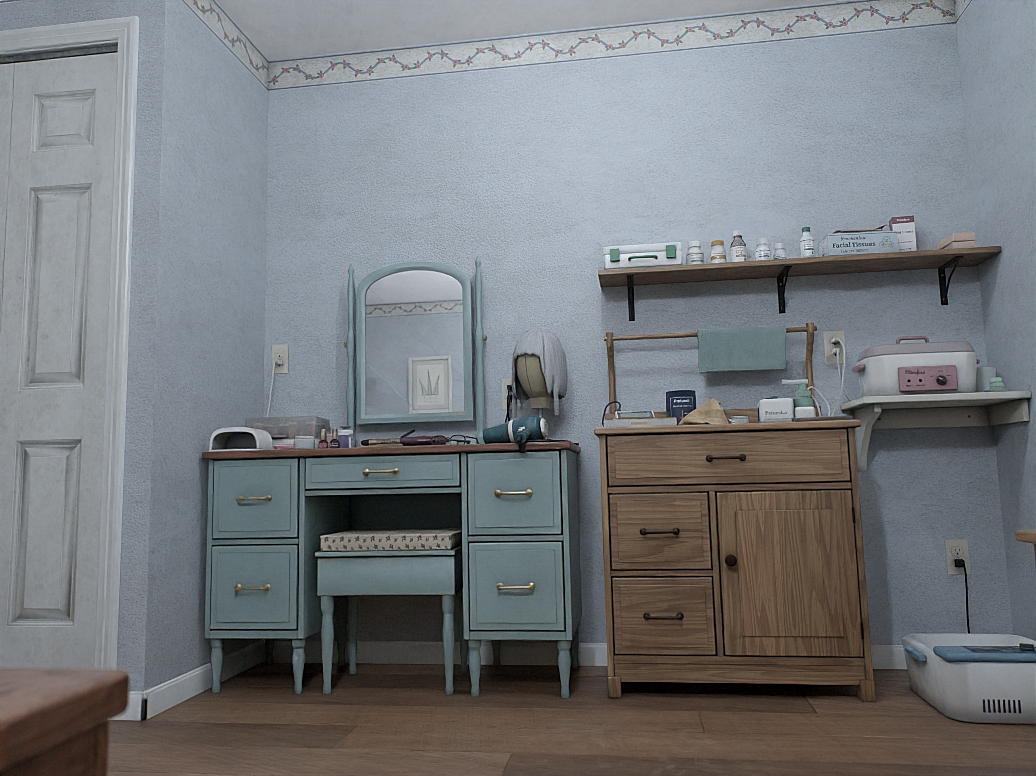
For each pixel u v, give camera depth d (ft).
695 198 9.726
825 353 9.278
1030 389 8.077
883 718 7.039
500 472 8.163
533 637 7.956
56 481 8.002
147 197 8.160
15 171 8.475
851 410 9.122
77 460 8.026
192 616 8.423
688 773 5.843
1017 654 6.837
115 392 7.915
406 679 8.799
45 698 2.206
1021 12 7.964
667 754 6.252
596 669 9.051
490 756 6.293
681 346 9.545
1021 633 8.488
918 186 9.359
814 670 7.645
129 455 7.862
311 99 10.629
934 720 6.954
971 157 9.228
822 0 9.729
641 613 7.897
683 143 9.826
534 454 8.142
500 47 10.321
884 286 9.285
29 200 8.419
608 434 8.130
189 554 8.413
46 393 8.123
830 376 9.257
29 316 8.292
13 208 8.426
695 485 7.996
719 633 7.799
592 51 10.133
